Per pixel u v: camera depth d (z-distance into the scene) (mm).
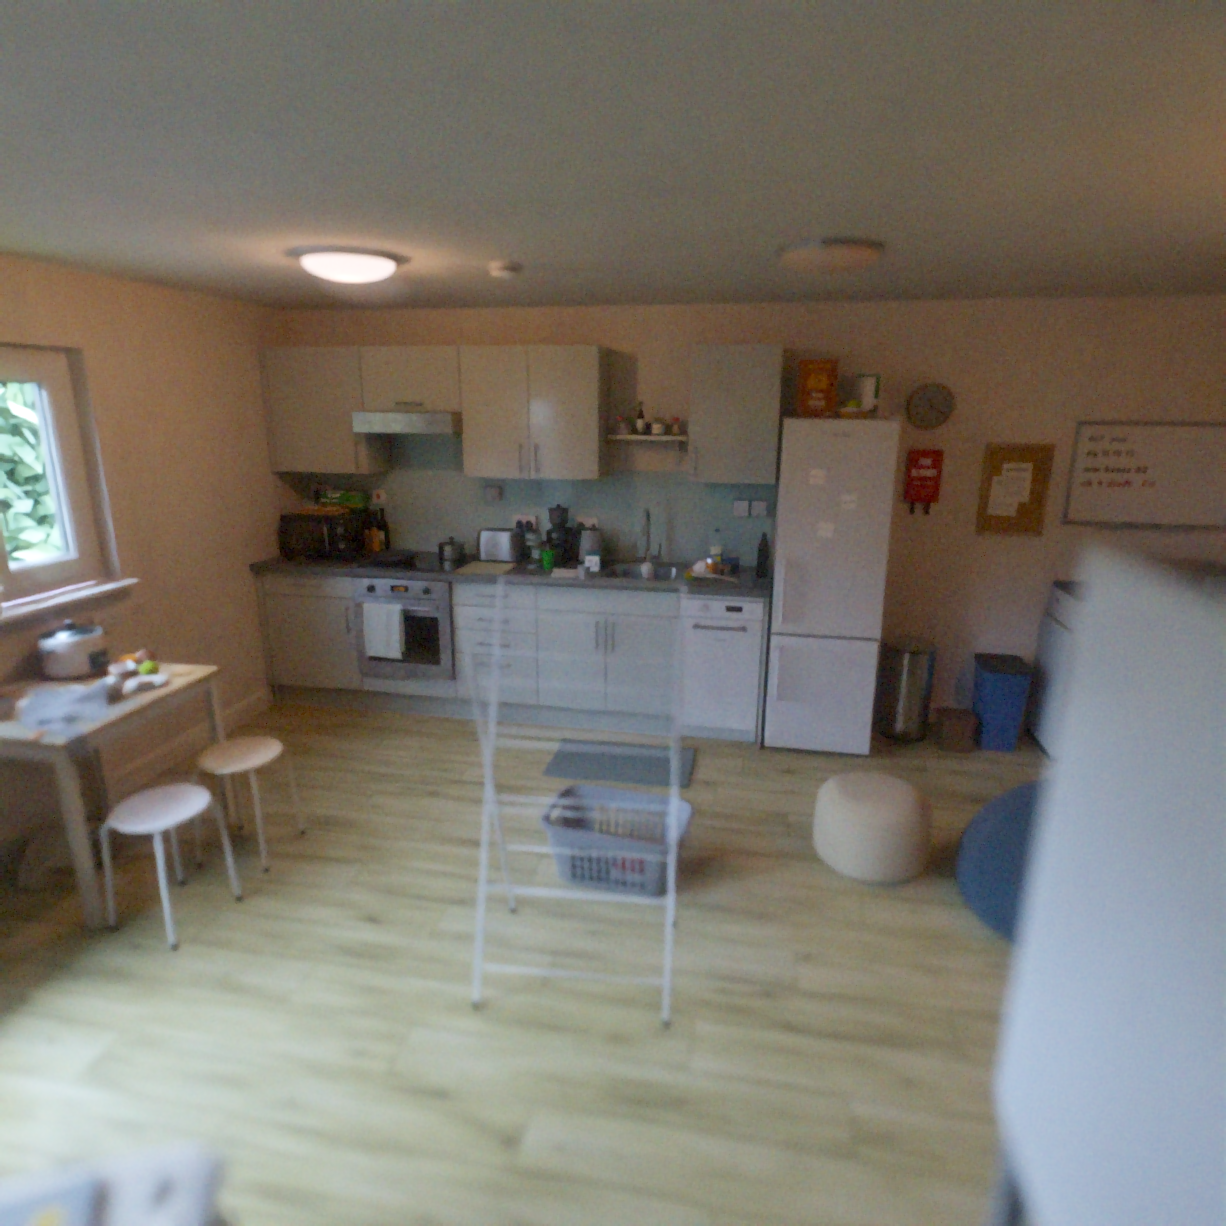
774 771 4045
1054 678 4145
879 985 2561
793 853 3308
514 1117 2080
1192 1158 732
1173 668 807
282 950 2705
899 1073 2226
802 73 1306
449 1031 2362
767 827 3510
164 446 3905
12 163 1843
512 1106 2113
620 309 4421
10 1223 1222
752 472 4198
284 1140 2013
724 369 4091
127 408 3669
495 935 2787
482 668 4519
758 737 4283
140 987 2533
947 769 4082
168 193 2095
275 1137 2021
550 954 2693
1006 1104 1218
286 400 4606
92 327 3458
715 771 4041
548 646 4404
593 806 3314
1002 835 2876
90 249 2888
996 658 4372
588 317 4466
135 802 2791
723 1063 2254
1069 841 1036
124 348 3633
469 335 4622
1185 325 3923
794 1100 2137
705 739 4425
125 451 3671
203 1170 1331
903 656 4288
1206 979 724
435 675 4543
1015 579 4385
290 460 4700
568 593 4300
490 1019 2409
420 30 1164
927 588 4489
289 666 4768
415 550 5033
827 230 2477
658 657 4295
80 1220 1227
